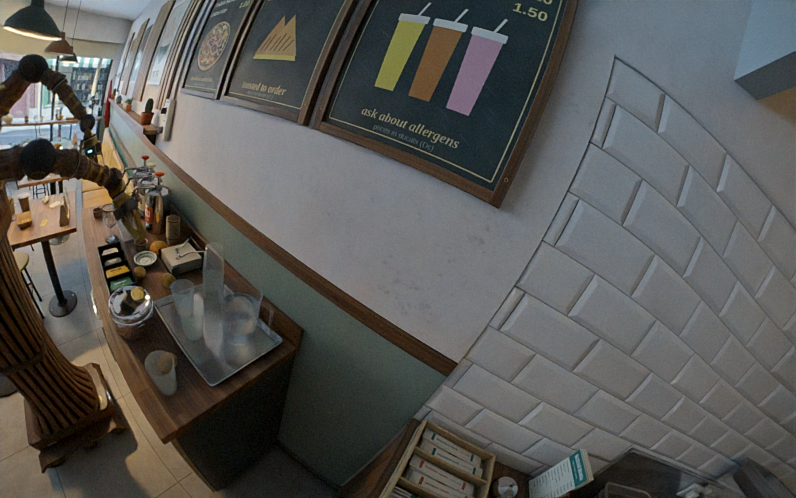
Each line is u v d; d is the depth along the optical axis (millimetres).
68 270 1080
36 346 279
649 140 272
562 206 383
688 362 276
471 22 348
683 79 183
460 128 416
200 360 542
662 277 307
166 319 583
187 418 396
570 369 428
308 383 792
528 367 469
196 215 894
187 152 855
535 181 394
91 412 492
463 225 468
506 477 461
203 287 757
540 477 451
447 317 523
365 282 591
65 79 245
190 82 760
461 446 542
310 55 504
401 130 462
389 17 407
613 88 281
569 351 421
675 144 243
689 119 206
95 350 873
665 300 307
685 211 259
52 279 745
